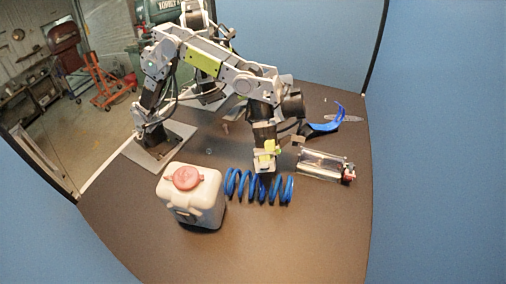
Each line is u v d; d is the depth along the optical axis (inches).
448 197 6.18
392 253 9.52
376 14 23.09
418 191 9.47
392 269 8.48
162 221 16.23
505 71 2.97
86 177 51.22
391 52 19.98
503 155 3.06
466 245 3.66
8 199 3.81
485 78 4.28
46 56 92.29
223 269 13.06
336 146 23.75
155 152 22.52
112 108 88.02
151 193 18.68
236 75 13.70
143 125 20.11
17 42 58.84
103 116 82.34
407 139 13.16
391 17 19.68
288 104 14.96
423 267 5.74
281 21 31.46
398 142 14.93
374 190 17.77
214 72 13.65
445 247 4.91
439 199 6.93
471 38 4.94
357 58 30.19
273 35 34.16
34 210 5.81
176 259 13.42
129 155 22.58
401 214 10.67
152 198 18.20
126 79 104.00
